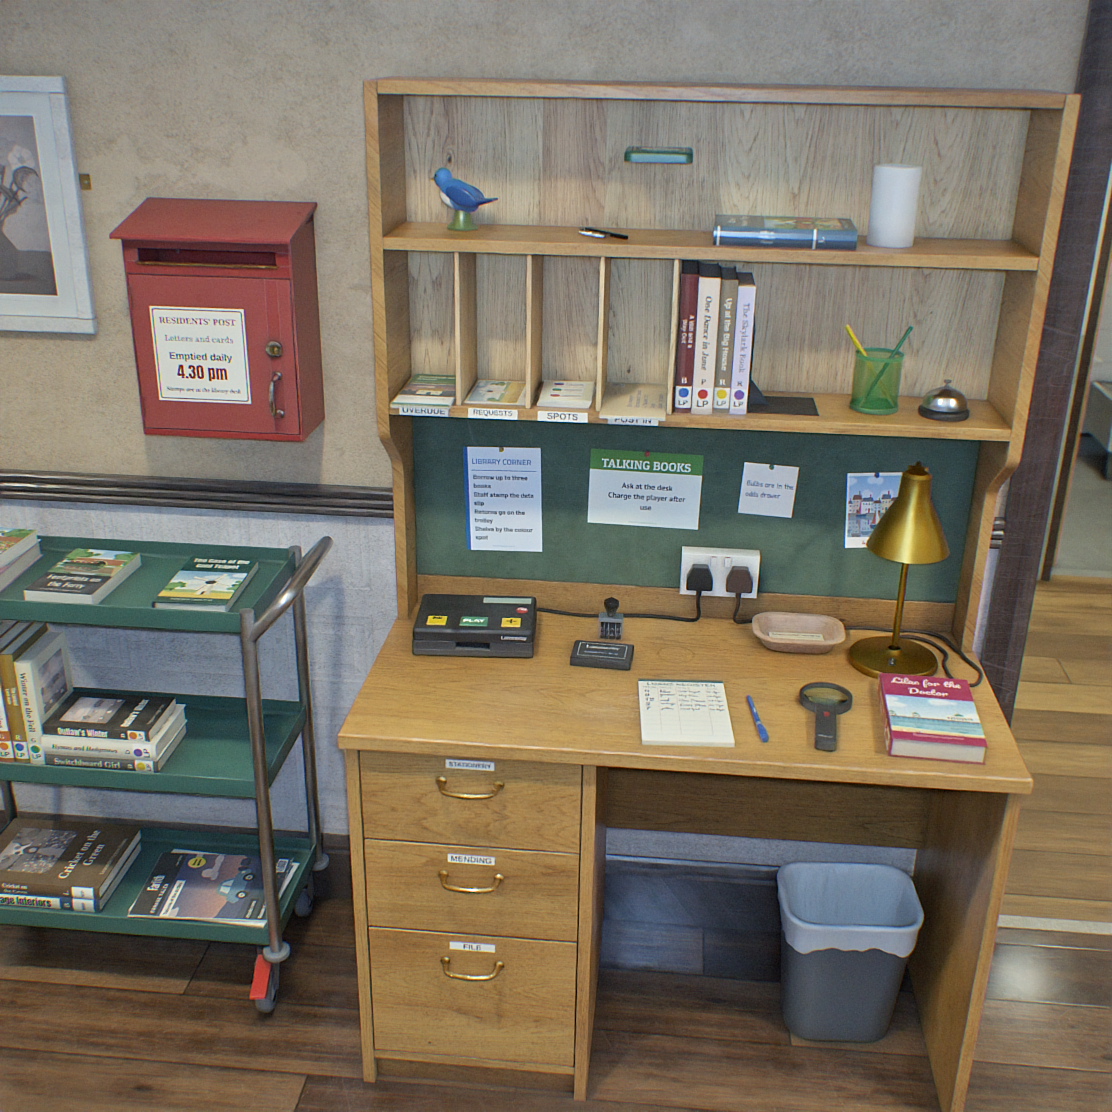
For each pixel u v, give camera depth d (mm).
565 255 2041
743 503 2369
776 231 2013
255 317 2206
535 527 2430
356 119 2206
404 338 2264
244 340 2224
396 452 2260
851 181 2133
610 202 2185
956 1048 2222
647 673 2250
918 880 2604
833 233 2002
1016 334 2078
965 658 2311
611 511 2401
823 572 2408
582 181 2176
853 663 2281
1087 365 4260
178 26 2175
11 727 2388
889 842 2582
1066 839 3100
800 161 2129
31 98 2238
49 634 2446
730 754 2003
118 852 2620
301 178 2255
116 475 2508
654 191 2171
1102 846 3075
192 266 2182
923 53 2077
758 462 2336
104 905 2552
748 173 2145
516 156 2171
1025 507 2340
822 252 1999
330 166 2242
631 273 2229
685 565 2393
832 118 2098
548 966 2209
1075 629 4199
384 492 2453
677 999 2567
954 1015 2249
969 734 2003
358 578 2552
